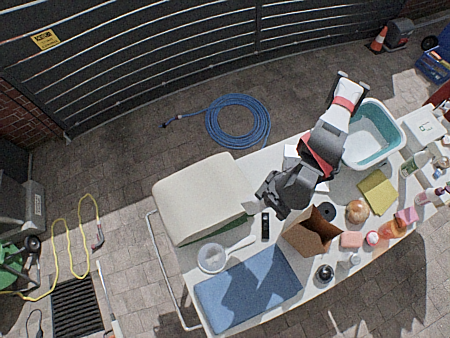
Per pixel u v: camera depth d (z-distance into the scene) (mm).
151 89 1954
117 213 1676
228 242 806
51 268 1490
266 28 1885
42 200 1702
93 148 1952
